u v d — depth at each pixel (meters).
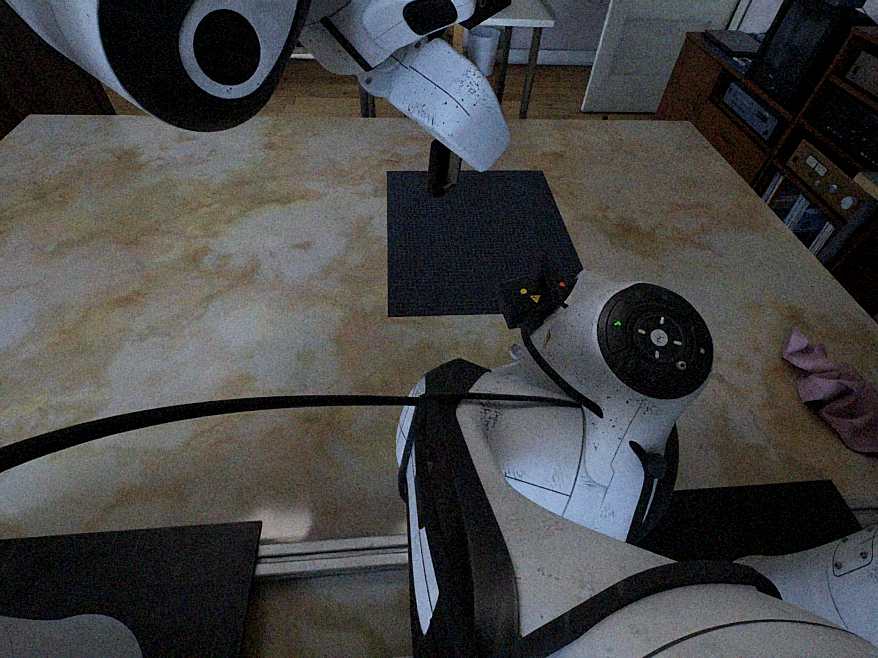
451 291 0.769
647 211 0.957
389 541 0.481
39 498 0.521
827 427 0.635
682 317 0.265
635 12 2.761
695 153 1.132
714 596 0.112
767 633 0.099
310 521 0.519
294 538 0.507
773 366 0.702
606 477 0.265
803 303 0.797
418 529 0.187
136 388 0.620
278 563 0.462
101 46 0.197
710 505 0.518
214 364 0.652
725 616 0.104
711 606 0.108
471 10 0.274
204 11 0.199
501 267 0.815
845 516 0.517
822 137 1.762
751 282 0.827
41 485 0.530
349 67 0.305
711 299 0.792
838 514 0.519
